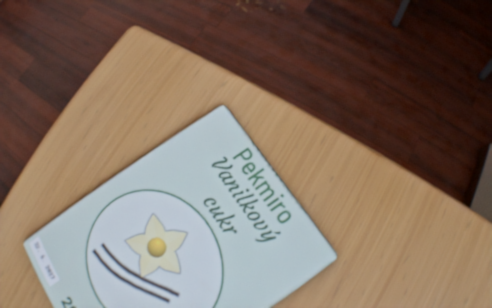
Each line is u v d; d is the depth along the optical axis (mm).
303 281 133
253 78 1116
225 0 1217
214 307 129
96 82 164
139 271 133
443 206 144
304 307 133
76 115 159
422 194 146
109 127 157
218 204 142
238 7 1206
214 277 133
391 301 132
